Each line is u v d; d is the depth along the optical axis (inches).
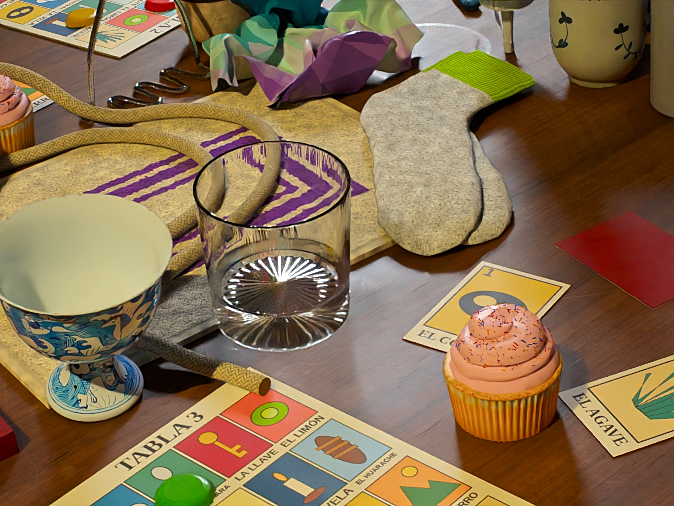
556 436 33.12
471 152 42.13
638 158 42.36
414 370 35.49
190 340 37.19
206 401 35.14
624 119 44.22
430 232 39.33
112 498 32.70
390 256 39.50
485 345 32.62
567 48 45.19
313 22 49.71
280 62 48.57
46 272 35.12
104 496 32.78
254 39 48.33
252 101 46.94
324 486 32.39
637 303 36.82
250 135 45.17
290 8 48.80
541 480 32.02
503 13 47.65
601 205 40.56
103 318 32.37
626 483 31.71
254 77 48.65
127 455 33.82
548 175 42.07
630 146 42.94
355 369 35.73
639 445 32.59
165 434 34.30
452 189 40.35
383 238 39.91
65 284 35.33
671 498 31.22
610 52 44.80
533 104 45.47
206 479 32.59
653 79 44.04
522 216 40.48
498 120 44.87
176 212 41.96
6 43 52.56
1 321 38.42
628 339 35.70
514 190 41.59
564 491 31.69
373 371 35.60
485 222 39.79
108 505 32.53
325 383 35.40
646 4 44.98
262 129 44.55
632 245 38.81
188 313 37.94
